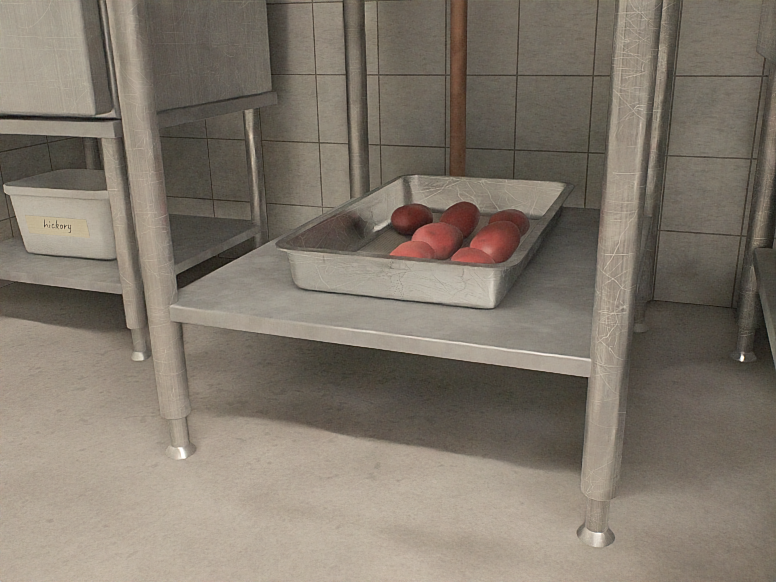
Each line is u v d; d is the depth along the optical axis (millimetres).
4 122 1269
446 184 1416
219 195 1900
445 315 929
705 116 1455
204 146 1871
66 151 1910
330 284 998
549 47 1516
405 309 951
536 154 1591
